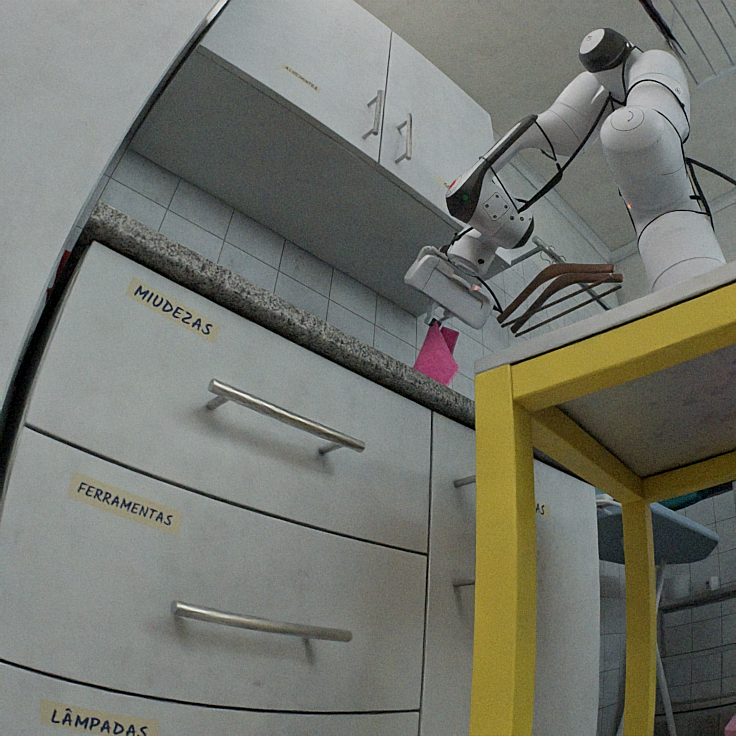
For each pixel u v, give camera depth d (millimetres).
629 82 776
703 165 637
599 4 1826
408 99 1341
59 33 484
